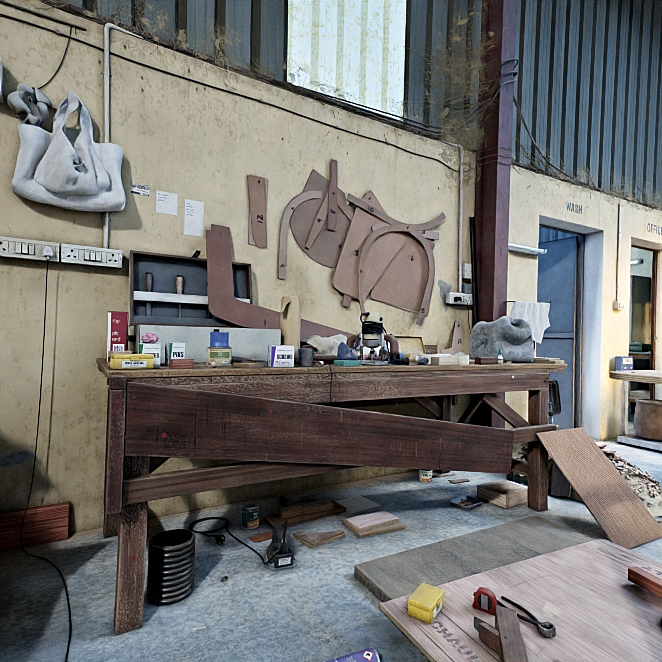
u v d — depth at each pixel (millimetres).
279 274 2652
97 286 2177
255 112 2585
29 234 2043
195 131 2412
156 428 1419
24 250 1986
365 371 1908
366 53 3101
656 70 5076
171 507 2356
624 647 1346
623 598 1596
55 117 2063
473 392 2252
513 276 3754
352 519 2254
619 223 4539
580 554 1904
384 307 3066
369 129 2994
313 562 1892
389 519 2266
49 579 1752
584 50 4393
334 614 1548
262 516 2356
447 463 2068
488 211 3480
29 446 2046
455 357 2226
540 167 4082
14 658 1343
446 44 3408
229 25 2610
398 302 3115
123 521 1437
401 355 2138
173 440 1445
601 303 4428
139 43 2276
